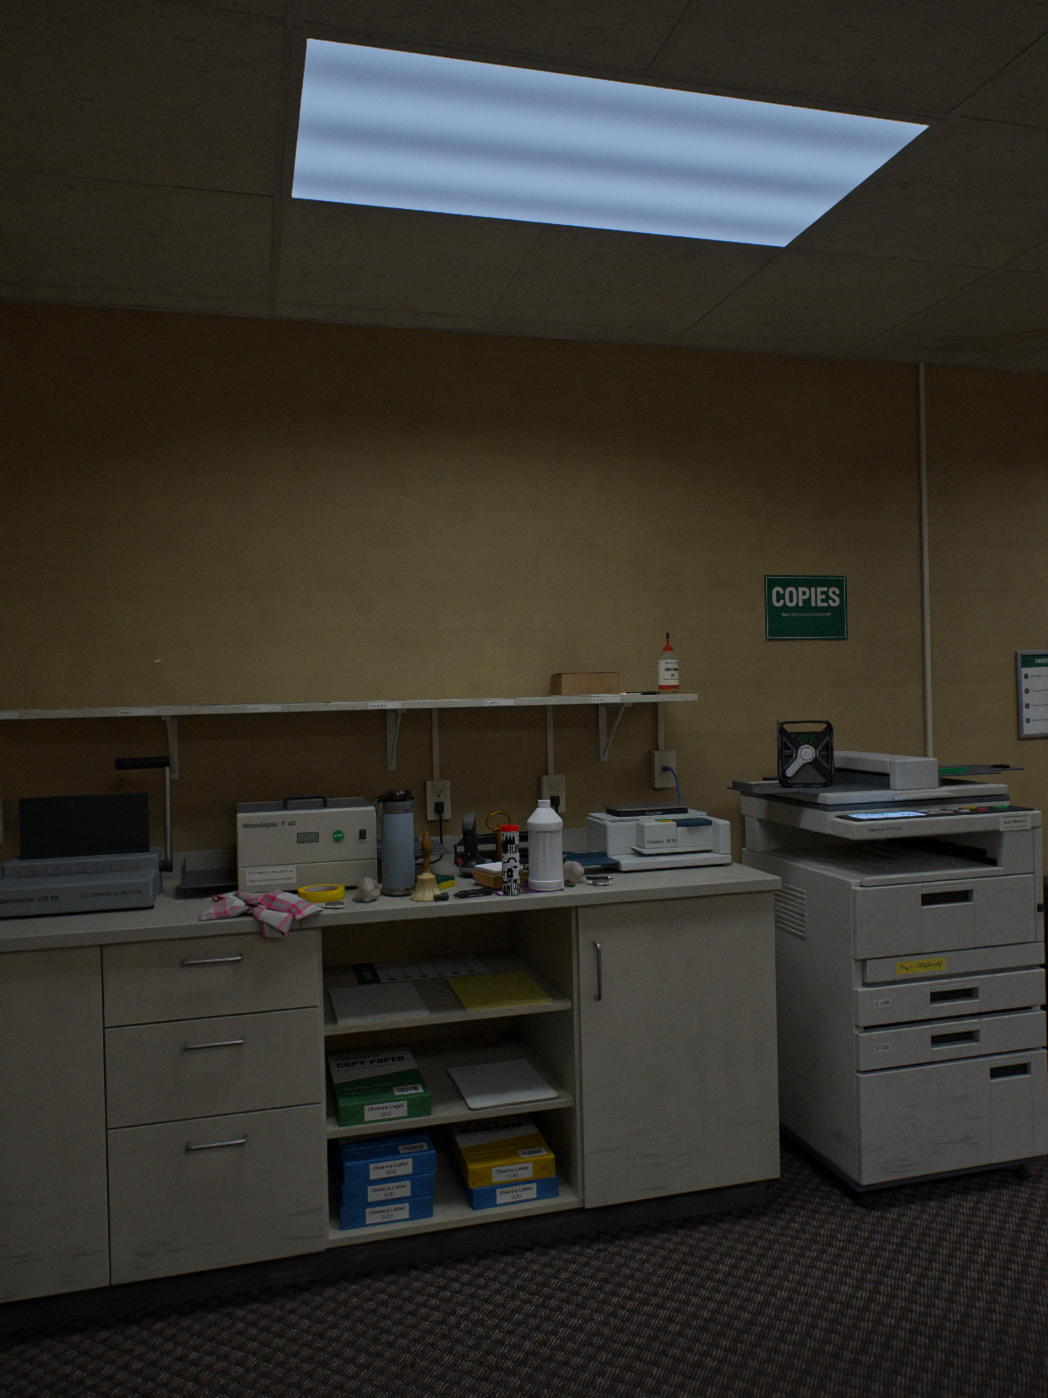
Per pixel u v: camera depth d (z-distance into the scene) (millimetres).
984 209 2390
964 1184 2851
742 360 3355
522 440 3161
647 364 3269
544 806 2575
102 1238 2264
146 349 2876
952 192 2303
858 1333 2207
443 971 2900
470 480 3118
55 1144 2240
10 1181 2216
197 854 2888
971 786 2943
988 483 3602
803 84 1875
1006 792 2964
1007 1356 2120
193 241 2459
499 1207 2545
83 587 2832
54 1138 2239
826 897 2826
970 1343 2165
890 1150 2715
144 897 2434
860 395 3470
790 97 1909
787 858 3085
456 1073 2758
